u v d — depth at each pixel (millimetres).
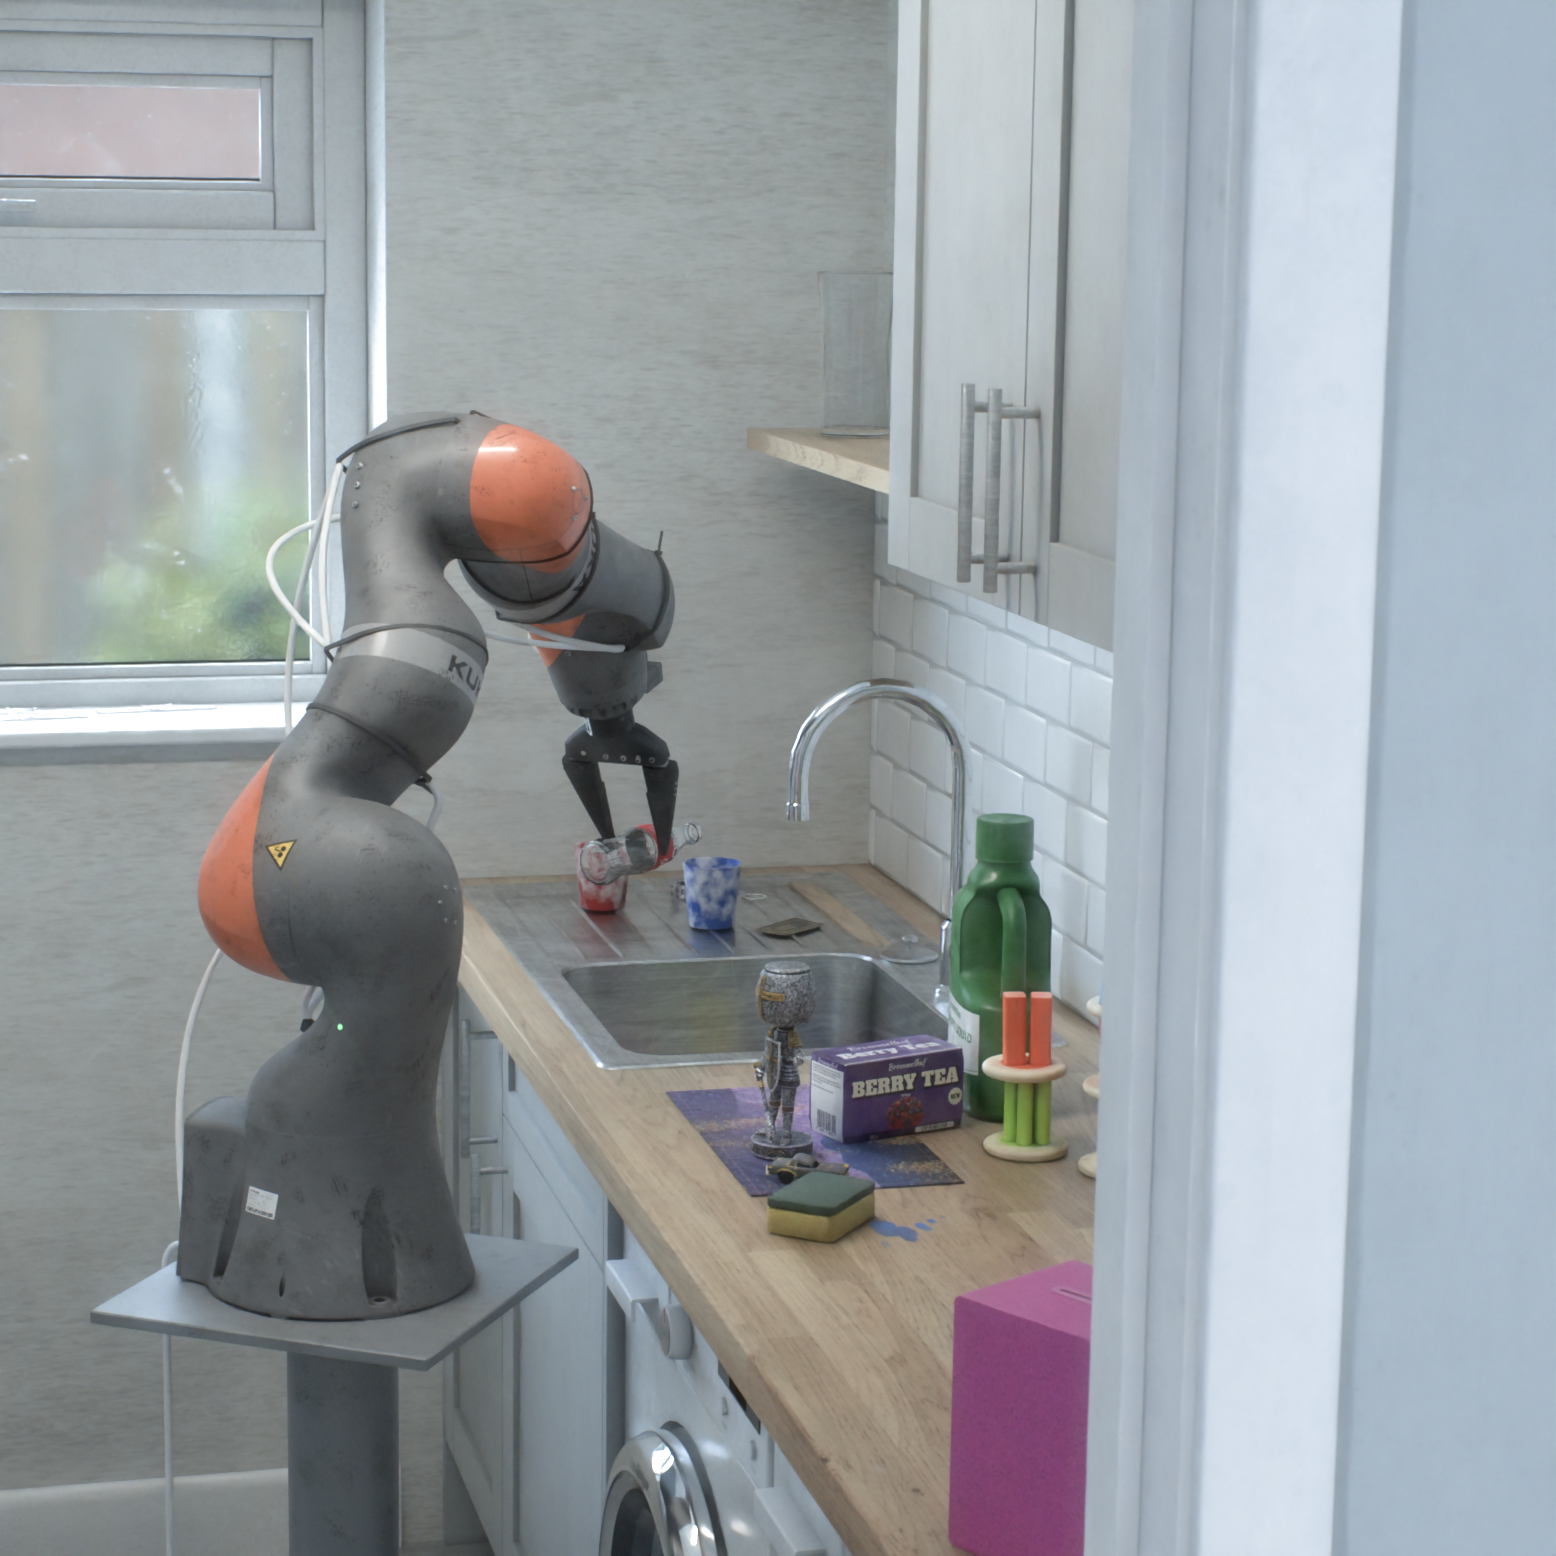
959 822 3748
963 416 2824
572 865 4413
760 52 4288
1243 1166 1467
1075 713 3679
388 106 4185
